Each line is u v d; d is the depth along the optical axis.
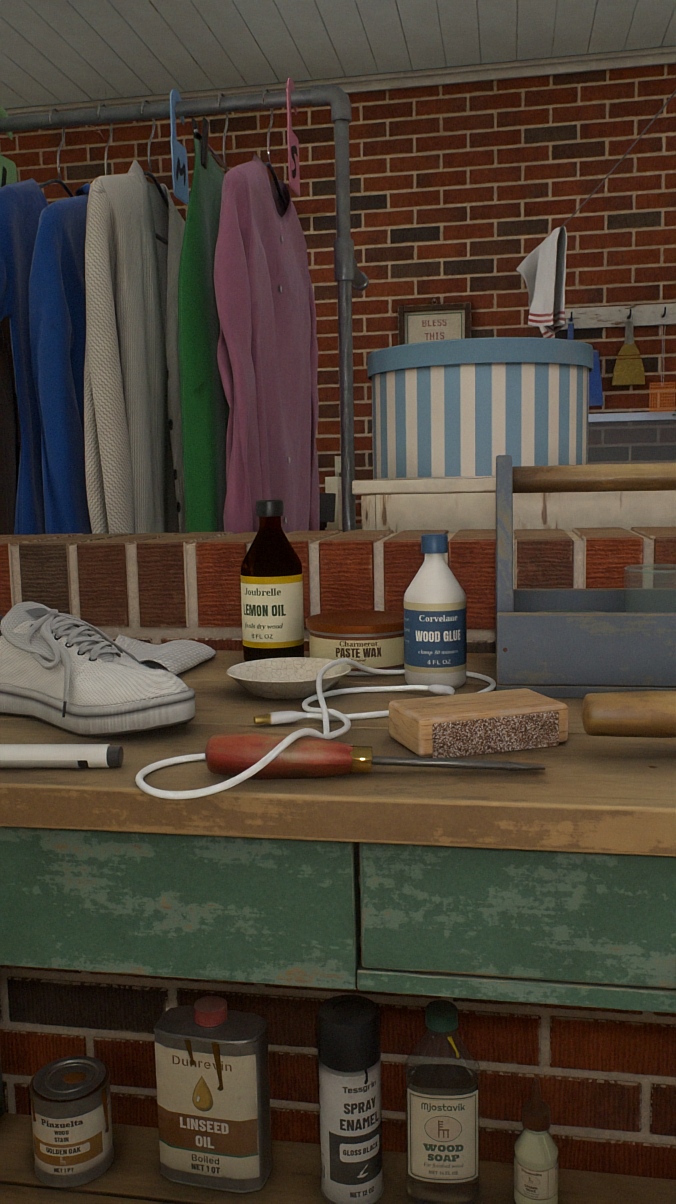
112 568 1.110
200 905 0.617
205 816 0.588
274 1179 1.058
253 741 0.603
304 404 1.679
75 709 0.718
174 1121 1.046
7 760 0.636
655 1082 1.079
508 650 0.812
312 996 1.138
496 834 0.558
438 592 0.838
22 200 1.415
